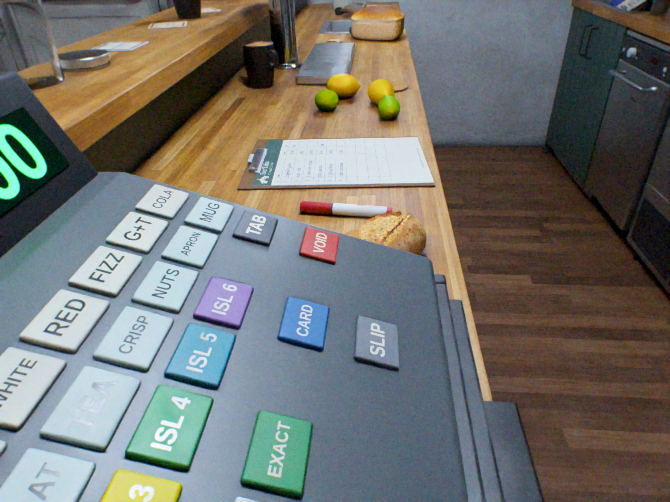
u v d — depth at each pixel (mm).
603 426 1476
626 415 1507
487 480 272
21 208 300
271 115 1130
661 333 1804
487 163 3151
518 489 282
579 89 2709
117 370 232
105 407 212
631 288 2031
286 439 222
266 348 268
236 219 363
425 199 756
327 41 1885
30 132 325
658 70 1942
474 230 2456
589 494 1301
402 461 233
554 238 2372
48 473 184
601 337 1795
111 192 348
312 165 870
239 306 285
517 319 1890
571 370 1666
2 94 317
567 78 2885
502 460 297
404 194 772
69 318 245
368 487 218
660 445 1417
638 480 1330
